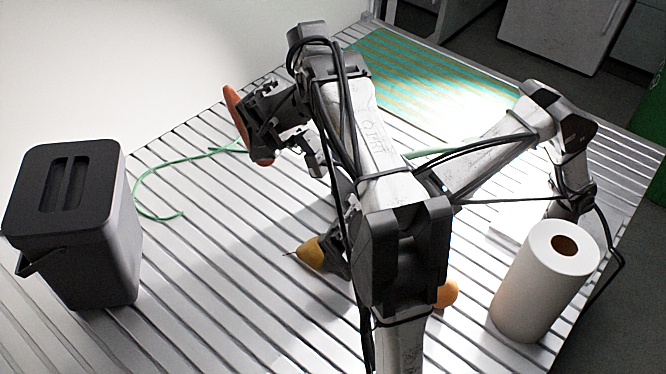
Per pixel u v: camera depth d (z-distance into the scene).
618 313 1.824
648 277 1.940
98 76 1.022
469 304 0.962
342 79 0.582
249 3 1.251
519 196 1.146
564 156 0.822
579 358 1.696
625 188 1.203
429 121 1.332
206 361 0.859
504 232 1.071
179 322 0.919
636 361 1.698
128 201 0.895
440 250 0.522
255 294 0.953
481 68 1.525
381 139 0.547
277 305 0.940
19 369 0.843
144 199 1.100
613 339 1.751
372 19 1.690
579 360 1.691
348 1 1.580
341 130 0.543
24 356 0.847
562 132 0.731
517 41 2.973
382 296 0.527
